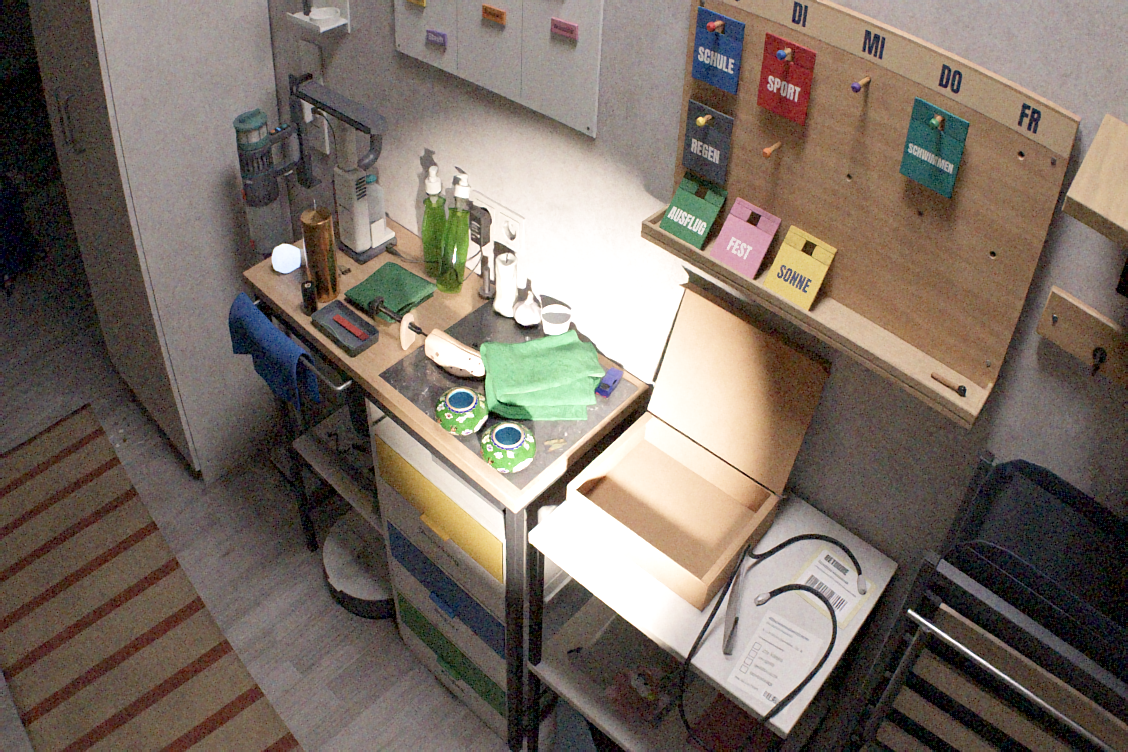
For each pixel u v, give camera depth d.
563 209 1.675
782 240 1.322
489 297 1.884
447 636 2.033
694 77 1.281
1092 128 0.913
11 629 2.167
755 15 1.176
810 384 1.400
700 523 1.495
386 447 1.802
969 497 1.172
